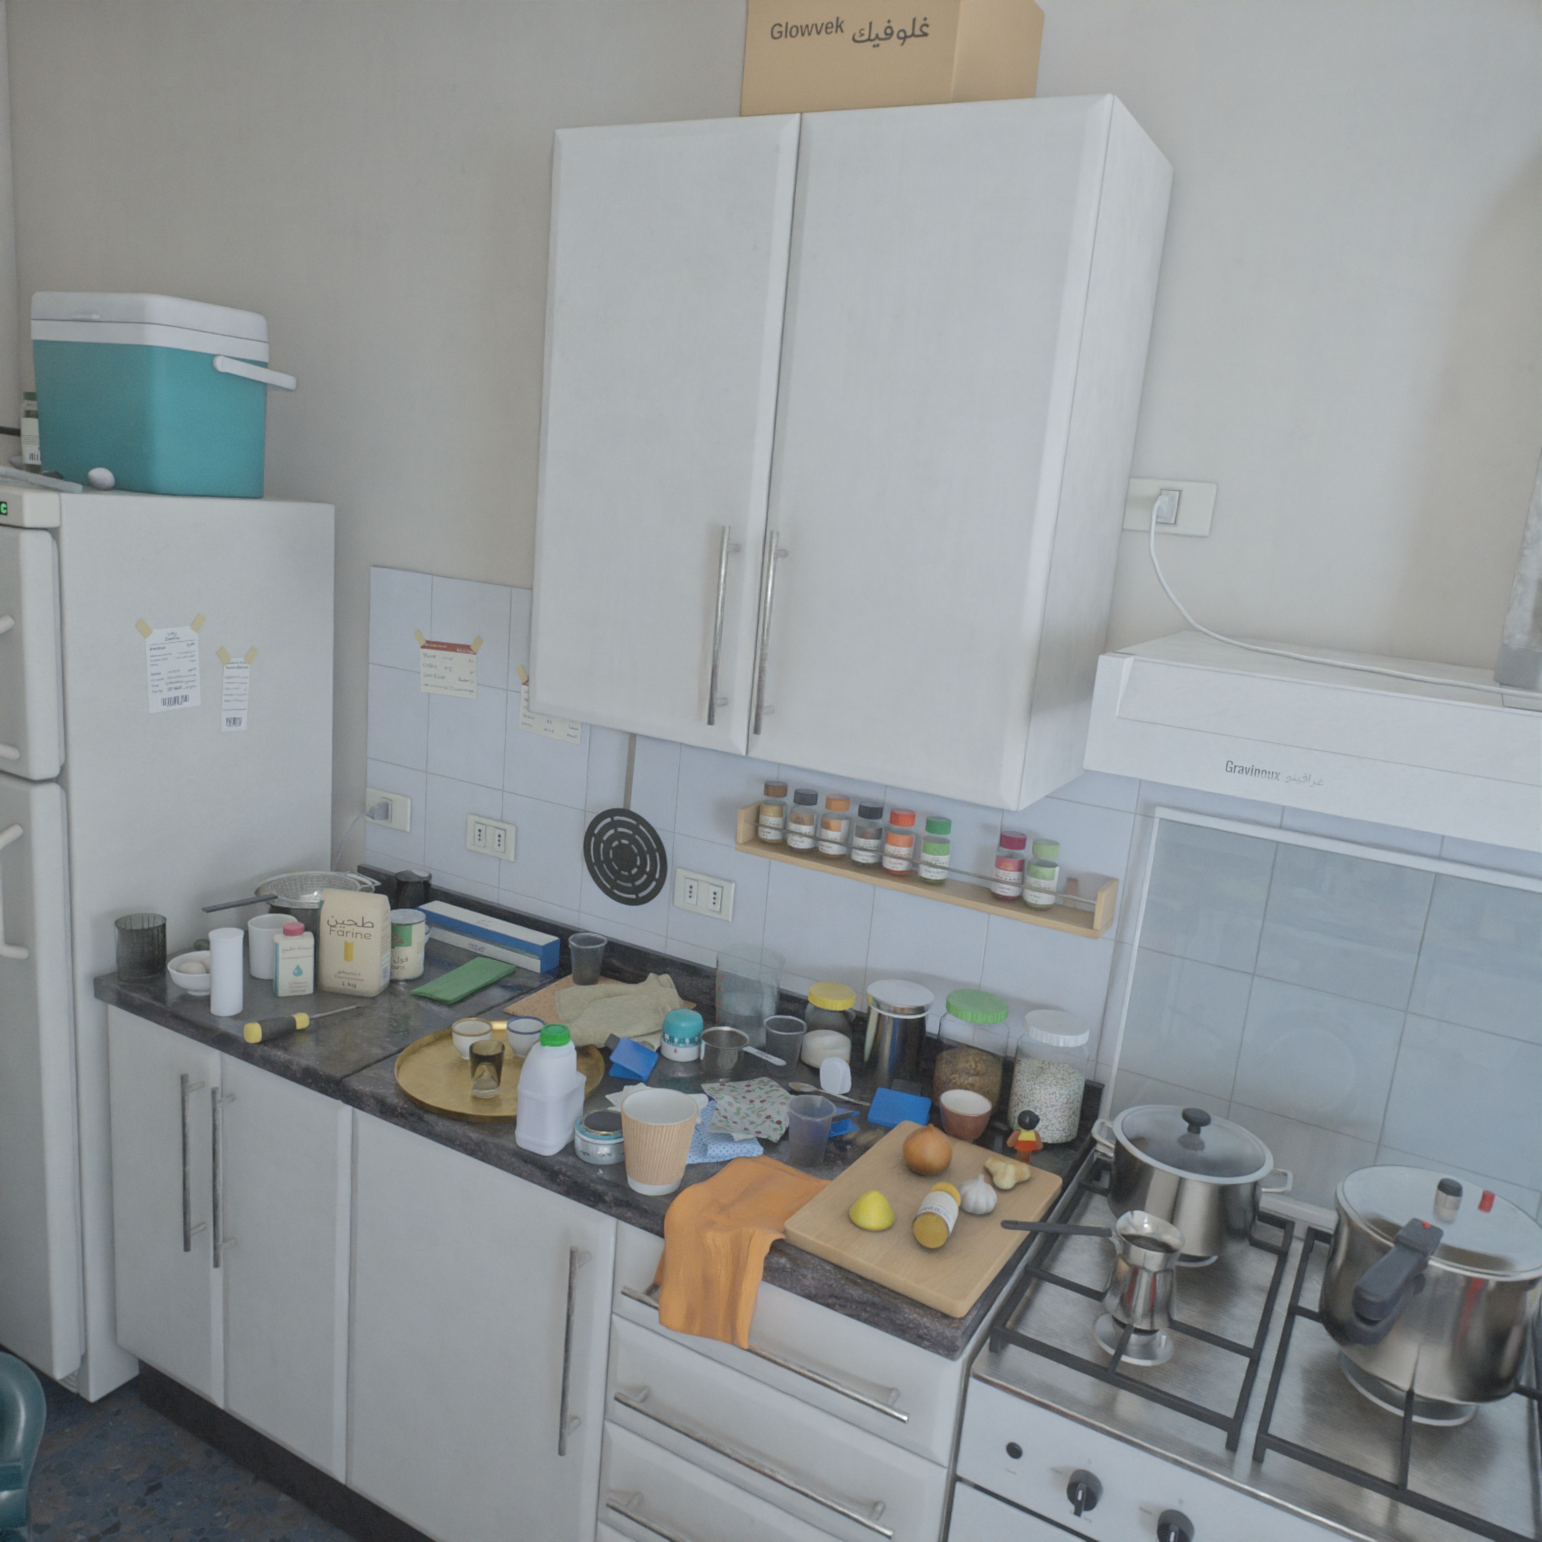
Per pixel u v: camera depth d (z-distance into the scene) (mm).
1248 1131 1770
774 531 1672
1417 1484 1352
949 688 1626
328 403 2568
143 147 2720
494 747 2478
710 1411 1676
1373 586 1692
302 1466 2216
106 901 2218
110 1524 2163
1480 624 1638
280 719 2479
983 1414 1476
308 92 2471
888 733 1678
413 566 2521
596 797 2374
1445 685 1403
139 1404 2435
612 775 2348
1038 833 1963
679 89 2081
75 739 2113
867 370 1617
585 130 1771
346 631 2639
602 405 1821
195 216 2674
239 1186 2102
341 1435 2075
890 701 1670
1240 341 1726
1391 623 1688
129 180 2757
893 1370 1526
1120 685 1391
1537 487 1440
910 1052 2006
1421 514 1652
